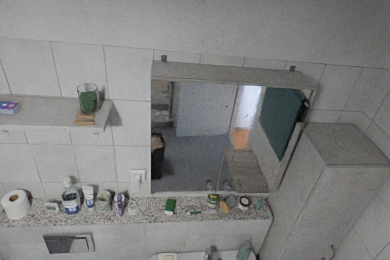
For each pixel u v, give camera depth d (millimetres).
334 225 1336
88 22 949
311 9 1020
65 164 1307
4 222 1283
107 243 1458
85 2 911
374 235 1249
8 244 1357
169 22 984
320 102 1278
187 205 1504
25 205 1307
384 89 1216
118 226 1383
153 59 1054
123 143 1275
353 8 1038
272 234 1565
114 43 1003
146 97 1147
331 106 1301
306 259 1513
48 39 966
